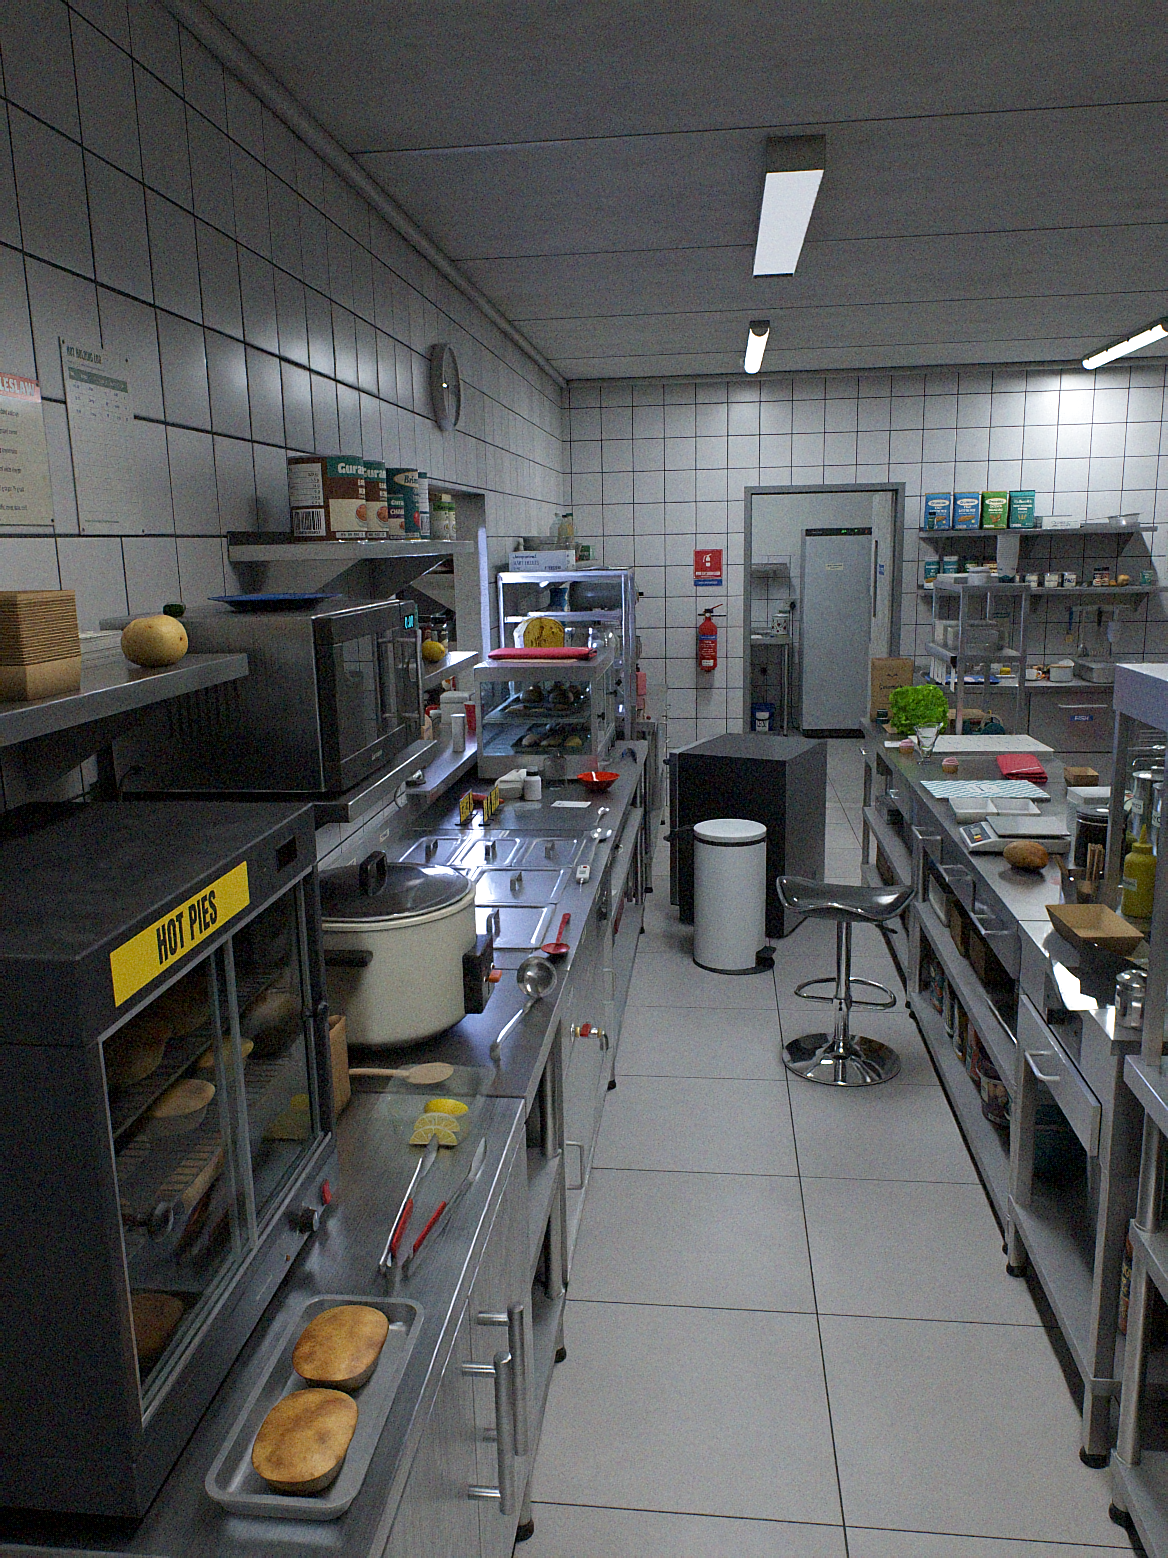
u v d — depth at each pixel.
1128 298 5.176
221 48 2.267
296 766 1.828
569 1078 2.669
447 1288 1.417
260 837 1.348
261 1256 1.350
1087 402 7.079
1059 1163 3.040
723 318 5.429
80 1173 1.002
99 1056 0.995
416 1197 1.616
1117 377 7.031
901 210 3.680
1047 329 5.929
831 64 2.524
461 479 4.552
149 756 1.853
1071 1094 2.285
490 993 2.180
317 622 1.776
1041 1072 2.496
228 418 2.385
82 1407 1.053
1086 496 7.189
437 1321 1.357
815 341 6.134
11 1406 1.062
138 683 1.408
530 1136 2.553
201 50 2.257
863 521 10.578
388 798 3.551
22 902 1.114
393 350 3.596
